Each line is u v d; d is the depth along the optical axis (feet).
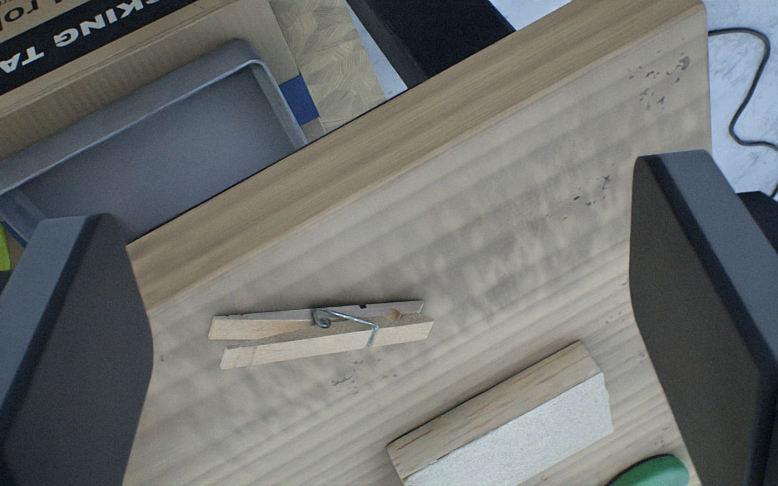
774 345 0.234
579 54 1.028
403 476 1.346
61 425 0.268
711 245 0.271
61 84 2.186
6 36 2.360
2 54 2.316
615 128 1.096
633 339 1.472
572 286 1.294
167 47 2.220
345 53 3.149
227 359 1.015
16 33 2.358
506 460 1.432
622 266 1.311
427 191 1.039
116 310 0.326
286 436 1.261
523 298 1.265
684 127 1.149
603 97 1.050
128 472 1.172
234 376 1.126
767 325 0.240
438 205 1.063
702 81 1.102
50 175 2.316
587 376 1.362
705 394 0.274
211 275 0.999
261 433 1.232
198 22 2.208
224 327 1.045
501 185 1.083
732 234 0.275
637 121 1.104
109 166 2.369
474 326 1.263
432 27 1.325
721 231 0.277
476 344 1.296
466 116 1.023
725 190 0.295
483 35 1.284
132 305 0.345
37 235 0.314
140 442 1.140
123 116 2.192
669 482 1.823
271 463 1.292
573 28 1.054
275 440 1.257
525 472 1.490
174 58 2.248
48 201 2.367
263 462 1.282
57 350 0.271
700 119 1.151
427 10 1.349
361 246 1.057
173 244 1.041
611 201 1.194
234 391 1.146
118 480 0.310
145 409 1.100
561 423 1.422
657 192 0.305
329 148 1.056
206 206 1.060
